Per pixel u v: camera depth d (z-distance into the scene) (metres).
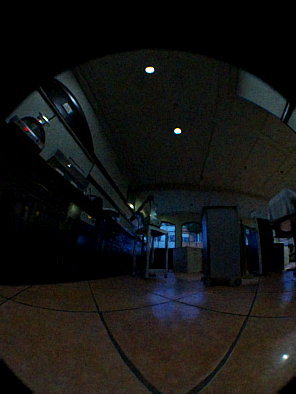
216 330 0.261
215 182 3.493
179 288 1.013
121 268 1.811
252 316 0.277
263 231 1.628
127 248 2.085
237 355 0.120
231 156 2.164
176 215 6.508
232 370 0.081
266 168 1.950
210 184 3.664
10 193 0.198
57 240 0.632
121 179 2.979
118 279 1.380
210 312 0.417
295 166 0.996
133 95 0.841
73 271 0.791
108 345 0.192
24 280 0.343
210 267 1.040
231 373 0.074
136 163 2.973
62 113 0.435
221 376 0.077
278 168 1.625
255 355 0.089
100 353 0.153
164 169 3.223
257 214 5.077
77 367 0.084
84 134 1.099
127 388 0.070
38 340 0.090
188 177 3.492
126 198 3.489
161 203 5.473
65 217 0.700
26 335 0.072
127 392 0.060
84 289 0.672
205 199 4.738
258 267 1.552
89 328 0.246
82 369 0.085
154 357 0.169
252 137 1.240
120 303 0.536
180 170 3.203
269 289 0.522
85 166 1.440
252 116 0.664
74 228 0.819
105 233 1.334
